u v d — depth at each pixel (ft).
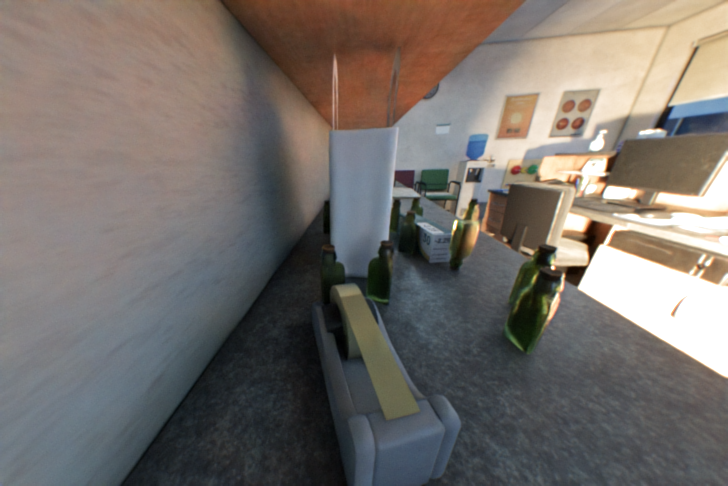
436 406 0.369
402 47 0.992
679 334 2.993
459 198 12.235
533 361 0.646
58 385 0.333
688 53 8.875
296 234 1.637
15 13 0.280
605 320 0.794
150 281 0.478
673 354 0.655
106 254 0.392
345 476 0.424
